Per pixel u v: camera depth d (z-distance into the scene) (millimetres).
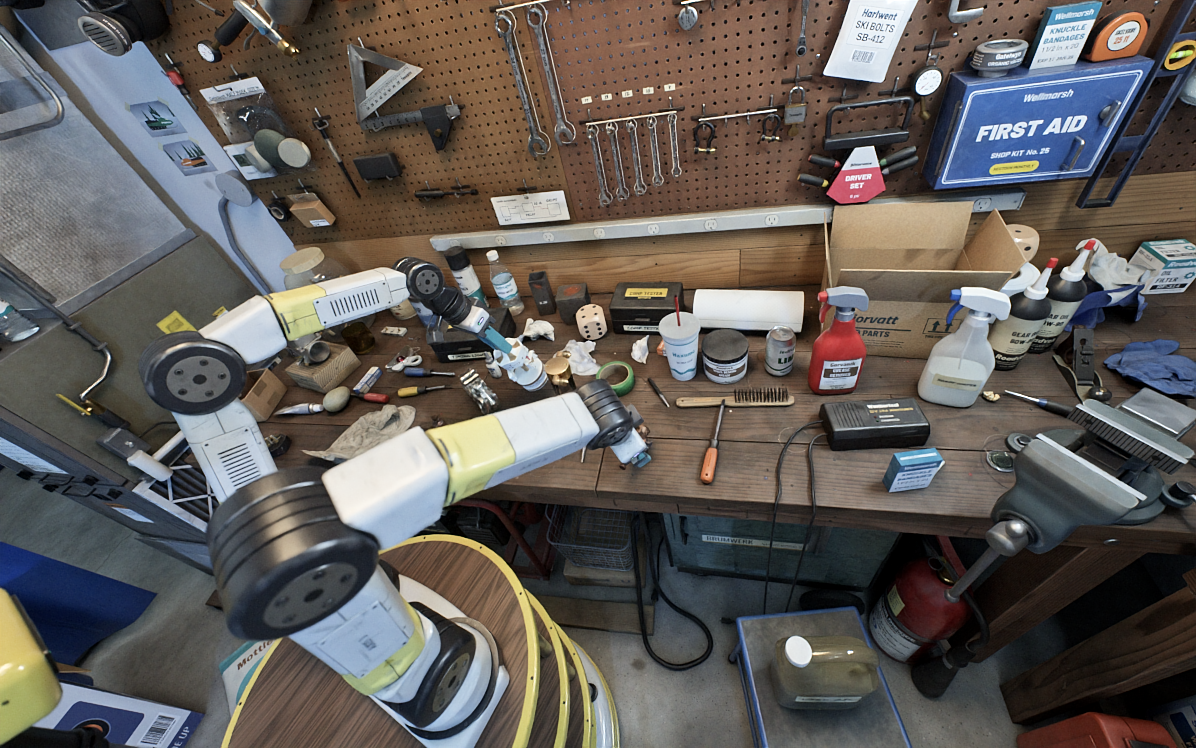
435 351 1337
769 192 1166
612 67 1029
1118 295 935
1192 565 1321
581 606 1653
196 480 1558
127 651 1873
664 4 952
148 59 1228
